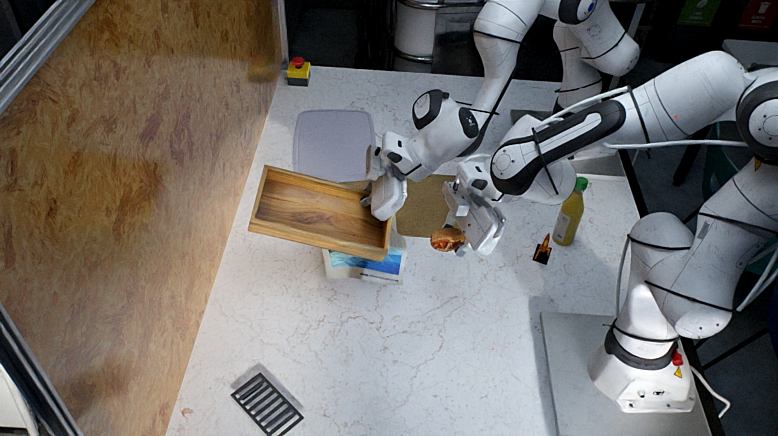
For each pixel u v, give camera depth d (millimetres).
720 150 1983
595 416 1295
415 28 2307
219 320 1444
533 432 1284
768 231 980
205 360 1368
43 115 742
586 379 1356
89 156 860
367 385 1343
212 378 1338
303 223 1420
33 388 735
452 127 1300
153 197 1100
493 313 1493
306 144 1907
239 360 1372
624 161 1927
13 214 696
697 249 1044
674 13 3657
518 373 1380
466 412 1309
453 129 1300
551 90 2183
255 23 1763
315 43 3860
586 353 1403
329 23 4045
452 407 1315
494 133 1994
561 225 1614
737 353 2382
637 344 1217
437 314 1483
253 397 1302
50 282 782
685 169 2977
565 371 1368
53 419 796
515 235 1679
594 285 1568
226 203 1586
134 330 1056
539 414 1313
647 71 3800
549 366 1375
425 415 1300
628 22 2360
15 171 695
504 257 1621
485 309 1500
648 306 1192
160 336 1181
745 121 902
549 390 1354
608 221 1732
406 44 2374
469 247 1302
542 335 1449
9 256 694
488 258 1616
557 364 1379
